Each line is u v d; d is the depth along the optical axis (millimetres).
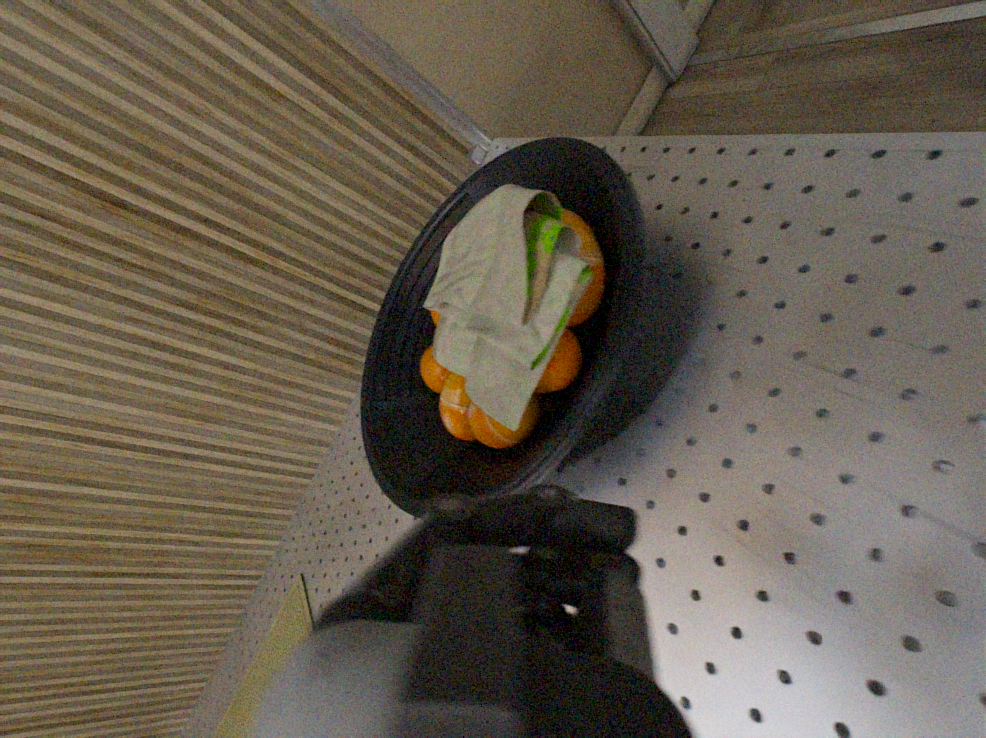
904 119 954
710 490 273
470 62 1173
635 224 289
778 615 231
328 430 693
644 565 288
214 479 635
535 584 149
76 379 509
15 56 393
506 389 303
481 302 339
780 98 1181
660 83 1479
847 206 266
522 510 145
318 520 651
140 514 604
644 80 1457
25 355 478
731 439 273
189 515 638
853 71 1064
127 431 556
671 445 300
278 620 640
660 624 271
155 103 449
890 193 252
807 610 223
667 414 309
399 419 481
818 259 269
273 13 466
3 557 544
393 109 557
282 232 551
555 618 158
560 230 301
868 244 252
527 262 302
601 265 309
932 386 215
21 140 415
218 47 455
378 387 506
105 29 413
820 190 280
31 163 424
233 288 550
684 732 80
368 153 563
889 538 209
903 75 982
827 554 224
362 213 589
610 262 328
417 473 411
